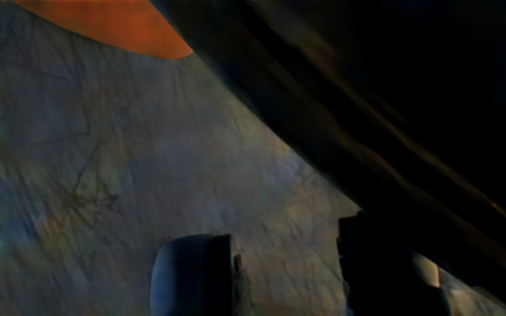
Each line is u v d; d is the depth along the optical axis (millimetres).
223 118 361
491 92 144
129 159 375
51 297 403
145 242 384
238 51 139
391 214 141
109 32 321
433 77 145
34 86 375
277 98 140
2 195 393
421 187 141
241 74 140
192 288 179
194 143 367
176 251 189
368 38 146
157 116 367
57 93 374
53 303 404
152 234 383
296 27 147
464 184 148
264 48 140
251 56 139
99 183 381
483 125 145
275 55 141
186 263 184
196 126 364
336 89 147
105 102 370
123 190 380
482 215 145
